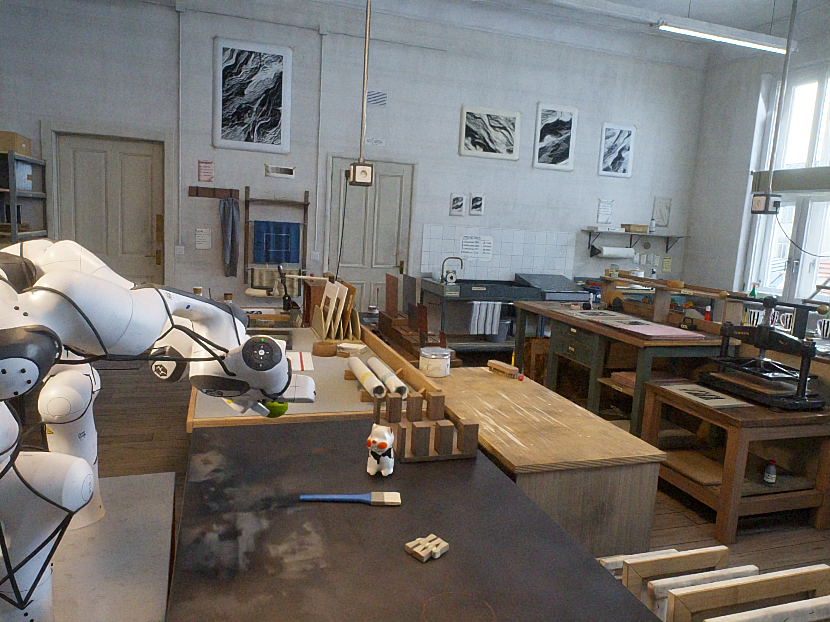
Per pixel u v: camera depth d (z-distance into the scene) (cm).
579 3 474.5
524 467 156.0
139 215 592.0
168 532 147.8
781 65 653.5
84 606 118.8
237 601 94.1
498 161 685.9
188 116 577.3
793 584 119.1
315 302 349.5
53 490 93.7
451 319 698.5
